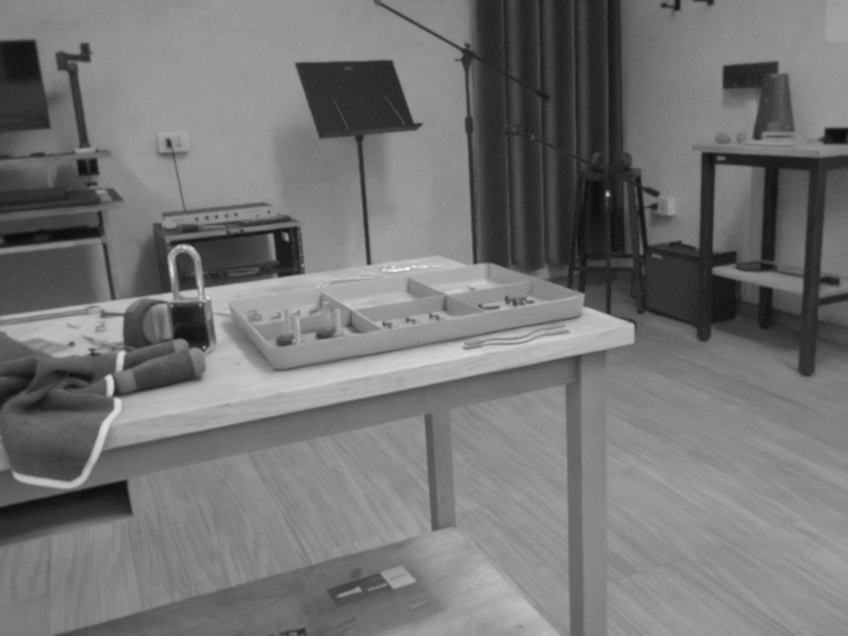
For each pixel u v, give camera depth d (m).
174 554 2.051
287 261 3.450
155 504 2.319
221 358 1.024
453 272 1.325
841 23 3.114
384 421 0.991
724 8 3.631
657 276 3.862
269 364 0.989
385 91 3.553
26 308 3.493
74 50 3.362
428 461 1.646
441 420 1.603
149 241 3.633
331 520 2.171
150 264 3.655
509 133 3.370
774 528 2.003
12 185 3.376
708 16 3.725
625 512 2.120
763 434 2.533
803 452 2.396
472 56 3.539
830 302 2.966
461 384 1.022
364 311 1.128
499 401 2.934
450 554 1.559
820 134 3.277
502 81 3.933
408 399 0.997
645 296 3.958
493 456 2.494
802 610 1.691
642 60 4.180
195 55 3.548
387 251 4.087
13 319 1.267
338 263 3.999
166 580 1.939
